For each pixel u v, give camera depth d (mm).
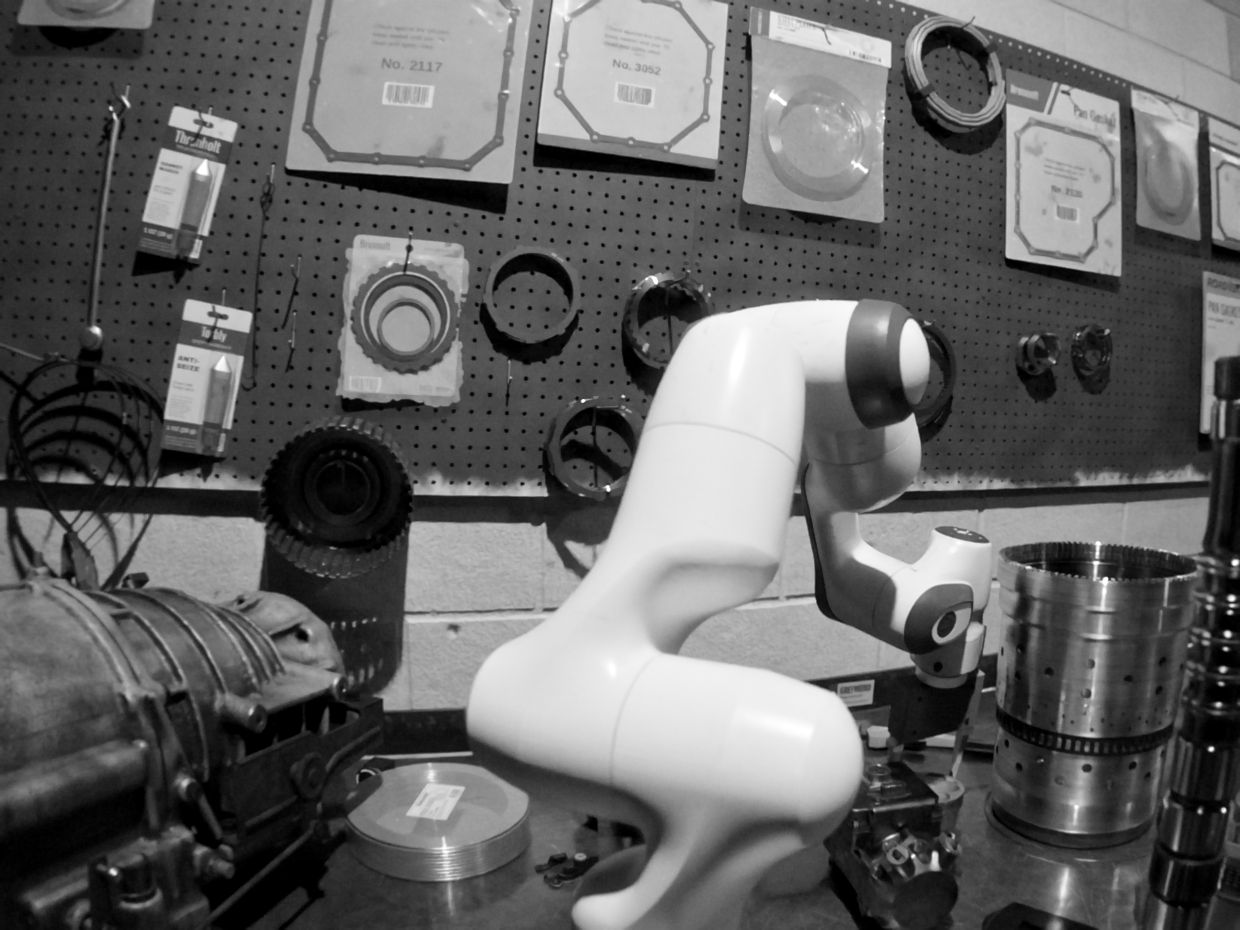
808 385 634
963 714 1036
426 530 1132
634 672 469
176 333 949
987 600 982
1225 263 1838
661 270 1248
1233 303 1815
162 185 910
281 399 1015
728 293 1296
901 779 890
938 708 1014
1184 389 1770
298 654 864
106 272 902
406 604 1118
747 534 506
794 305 670
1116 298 1667
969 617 938
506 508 1183
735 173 1297
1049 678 956
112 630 567
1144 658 922
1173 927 448
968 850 948
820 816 418
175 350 949
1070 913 796
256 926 648
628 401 1261
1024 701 983
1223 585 455
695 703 444
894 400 624
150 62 913
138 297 924
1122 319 1675
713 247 1284
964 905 823
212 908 656
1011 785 997
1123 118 1681
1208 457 1815
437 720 1123
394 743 1094
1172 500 1805
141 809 511
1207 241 1807
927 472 1463
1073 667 938
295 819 763
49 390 869
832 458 777
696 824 419
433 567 1136
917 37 1401
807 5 1347
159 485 940
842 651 1430
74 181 875
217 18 950
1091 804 929
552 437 1158
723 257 1291
